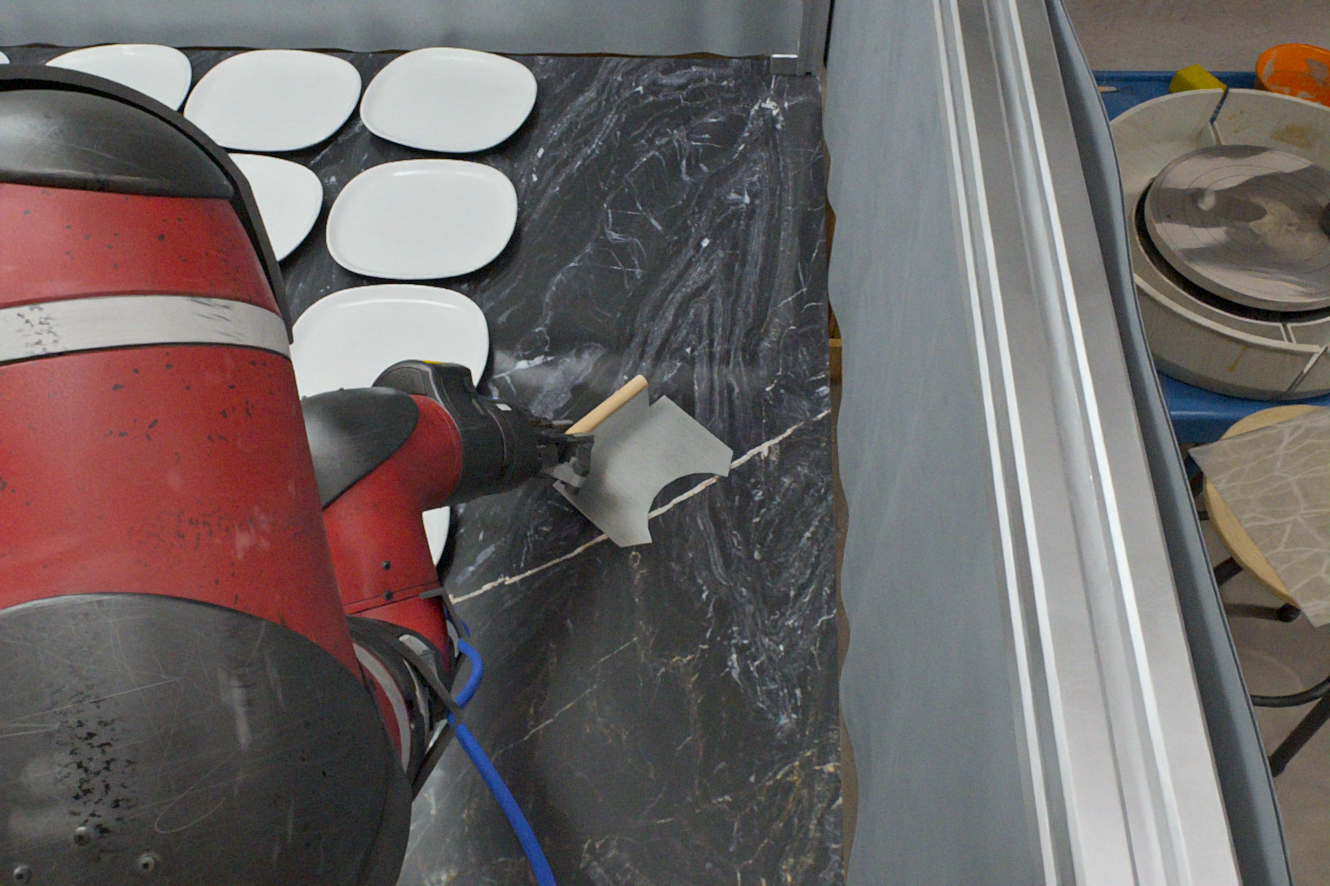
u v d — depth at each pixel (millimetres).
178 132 274
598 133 1215
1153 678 213
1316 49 1702
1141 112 1555
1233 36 1793
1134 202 1521
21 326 231
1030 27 331
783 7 1235
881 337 754
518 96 1241
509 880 768
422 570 654
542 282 1090
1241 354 1334
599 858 774
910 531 577
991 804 392
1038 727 227
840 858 770
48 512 228
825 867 767
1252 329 1400
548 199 1157
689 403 1000
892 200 697
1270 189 1477
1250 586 1708
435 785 807
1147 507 235
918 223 602
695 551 912
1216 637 222
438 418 715
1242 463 1288
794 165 1176
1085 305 268
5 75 263
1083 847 196
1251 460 1290
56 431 230
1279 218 1445
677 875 766
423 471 685
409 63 1275
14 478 228
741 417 989
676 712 834
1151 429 256
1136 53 1830
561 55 1432
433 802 800
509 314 1067
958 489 482
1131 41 1811
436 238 1118
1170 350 1390
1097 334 263
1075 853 196
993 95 314
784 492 942
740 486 947
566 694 844
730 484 949
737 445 972
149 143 255
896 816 571
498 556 915
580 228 1131
